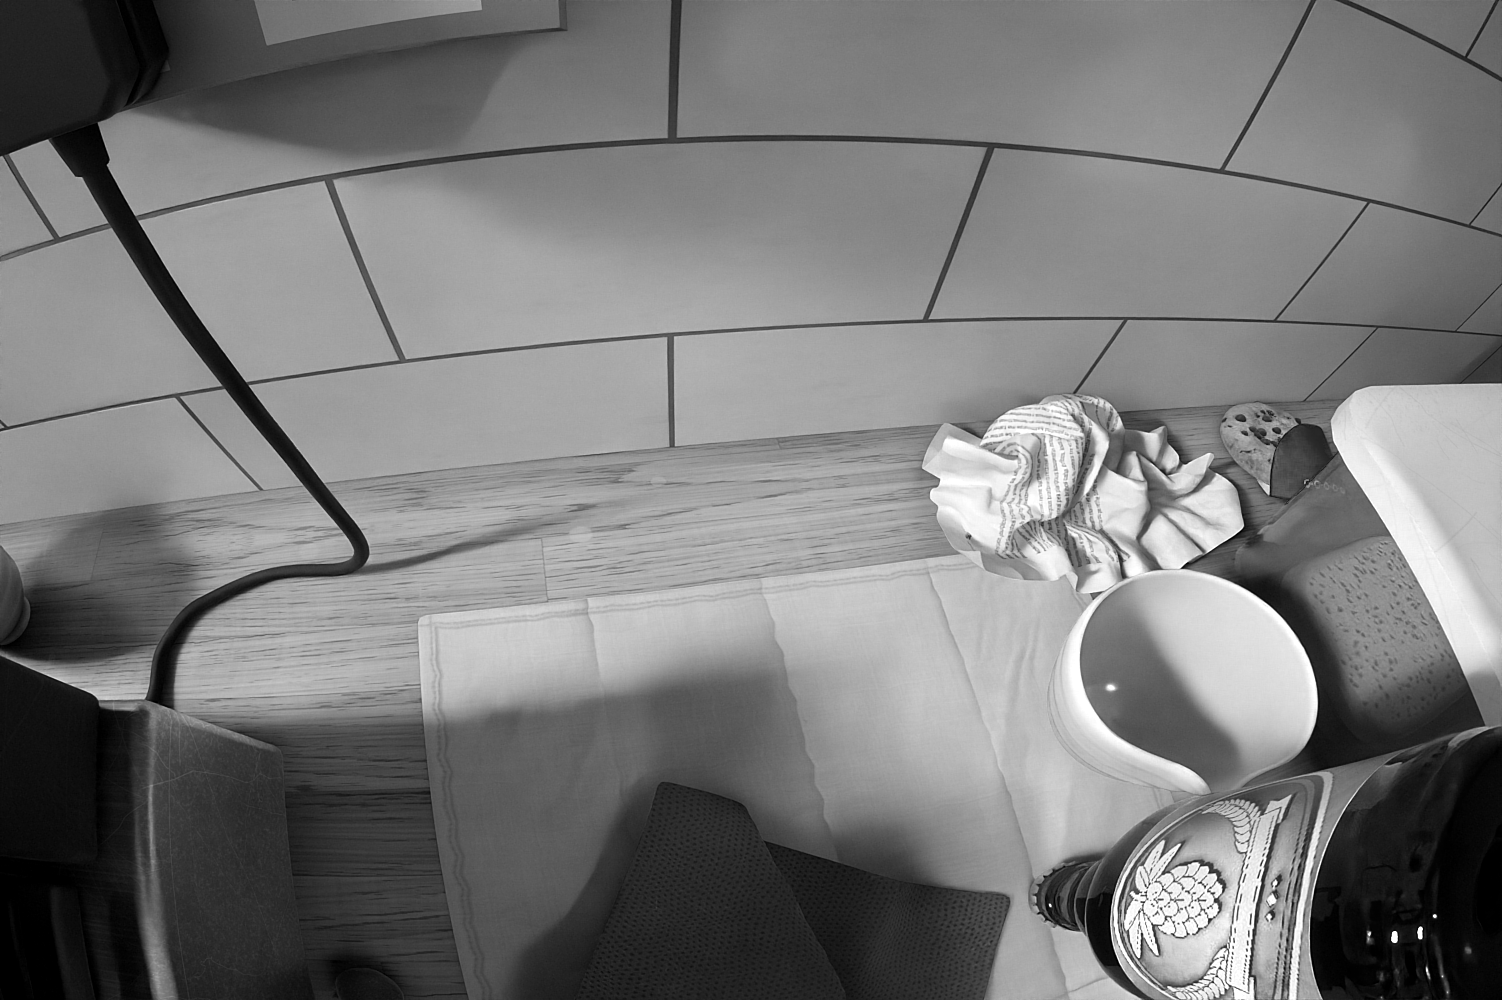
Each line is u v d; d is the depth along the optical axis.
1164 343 0.339
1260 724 0.233
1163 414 0.401
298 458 0.224
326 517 0.325
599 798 0.259
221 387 0.257
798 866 0.245
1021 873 0.247
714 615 0.309
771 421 0.354
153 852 0.139
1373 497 0.221
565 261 0.239
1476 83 0.171
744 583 0.319
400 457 0.329
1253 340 0.346
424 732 0.268
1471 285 0.312
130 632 0.278
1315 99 0.193
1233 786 0.198
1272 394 0.406
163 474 0.300
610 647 0.297
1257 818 0.124
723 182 0.218
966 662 0.302
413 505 0.332
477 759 0.264
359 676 0.280
